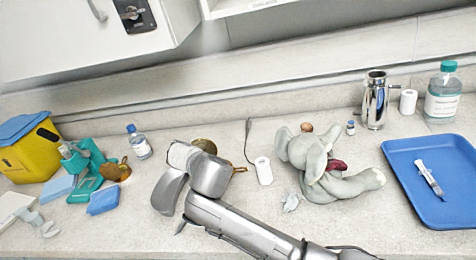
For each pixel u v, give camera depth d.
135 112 1.202
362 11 0.847
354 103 1.021
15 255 0.854
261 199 0.766
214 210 0.531
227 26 0.934
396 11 0.834
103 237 0.791
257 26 0.920
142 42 0.699
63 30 0.711
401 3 0.819
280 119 1.070
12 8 0.696
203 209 0.535
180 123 1.198
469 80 0.911
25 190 1.091
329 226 0.651
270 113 1.100
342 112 1.011
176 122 1.198
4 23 0.724
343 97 1.013
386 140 0.790
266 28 0.919
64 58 0.760
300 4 0.861
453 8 0.795
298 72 0.955
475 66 0.882
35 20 0.706
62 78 1.163
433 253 0.551
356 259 0.431
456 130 0.805
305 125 0.942
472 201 0.615
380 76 0.829
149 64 1.063
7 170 1.074
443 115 0.818
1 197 1.067
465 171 0.682
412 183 0.690
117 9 0.646
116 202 0.882
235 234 0.514
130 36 0.694
